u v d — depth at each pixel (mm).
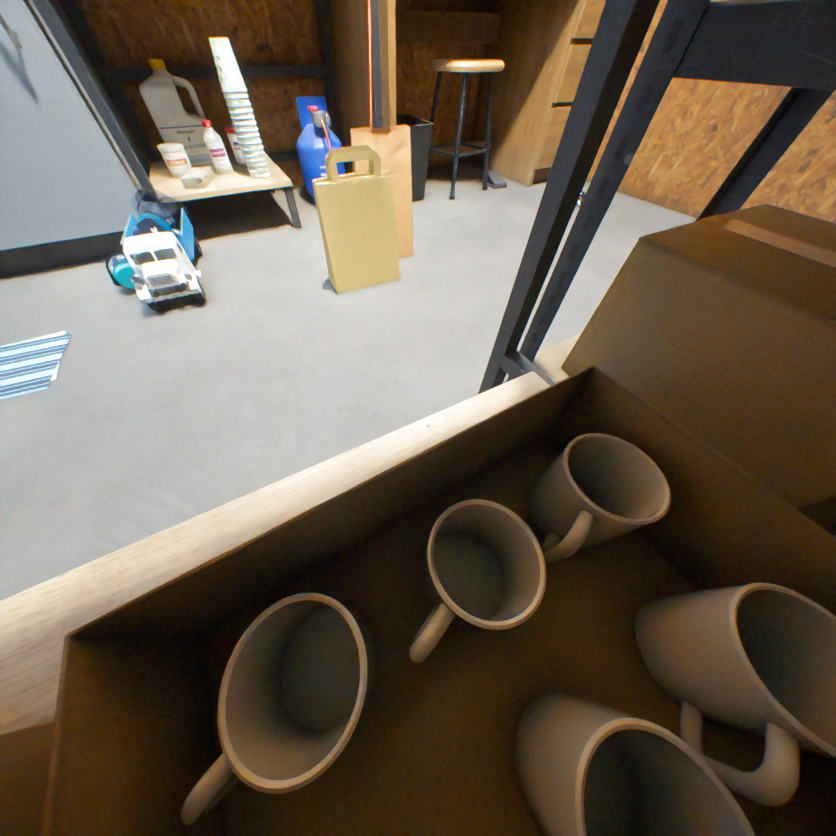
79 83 818
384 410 633
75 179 861
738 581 239
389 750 210
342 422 613
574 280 980
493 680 233
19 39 680
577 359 532
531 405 262
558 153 310
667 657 216
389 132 835
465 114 1708
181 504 504
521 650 245
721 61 245
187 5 1056
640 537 301
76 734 134
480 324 826
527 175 1583
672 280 367
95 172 869
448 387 676
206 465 550
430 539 207
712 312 344
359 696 158
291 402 646
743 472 209
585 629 253
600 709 170
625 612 261
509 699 227
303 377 694
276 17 1163
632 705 225
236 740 152
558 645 247
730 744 212
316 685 225
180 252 821
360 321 832
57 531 475
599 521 228
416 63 1452
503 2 1374
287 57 1248
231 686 164
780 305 295
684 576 279
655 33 270
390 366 718
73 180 860
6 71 699
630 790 194
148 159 1269
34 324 815
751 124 1108
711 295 339
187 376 694
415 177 1361
